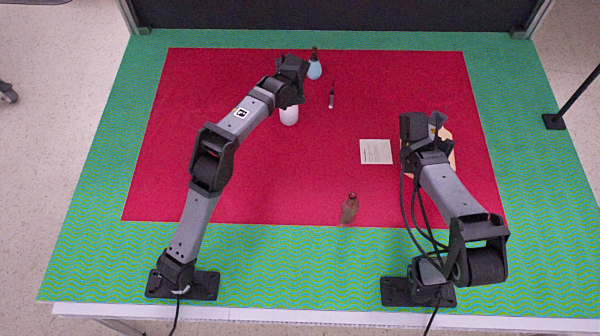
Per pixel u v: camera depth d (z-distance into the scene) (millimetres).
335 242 1128
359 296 1050
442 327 1026
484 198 1192
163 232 1152
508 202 1185
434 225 1150
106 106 1399
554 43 2557
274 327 1696
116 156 1290
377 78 1448
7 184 2078
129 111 1386
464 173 1237
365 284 1066
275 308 1041
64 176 2098
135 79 1464
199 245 965
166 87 1440
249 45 1548
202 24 1579
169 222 1168
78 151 2179
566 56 2496
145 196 1212
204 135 879
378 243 1125
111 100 1413
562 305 1031
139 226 1163
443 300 1032
